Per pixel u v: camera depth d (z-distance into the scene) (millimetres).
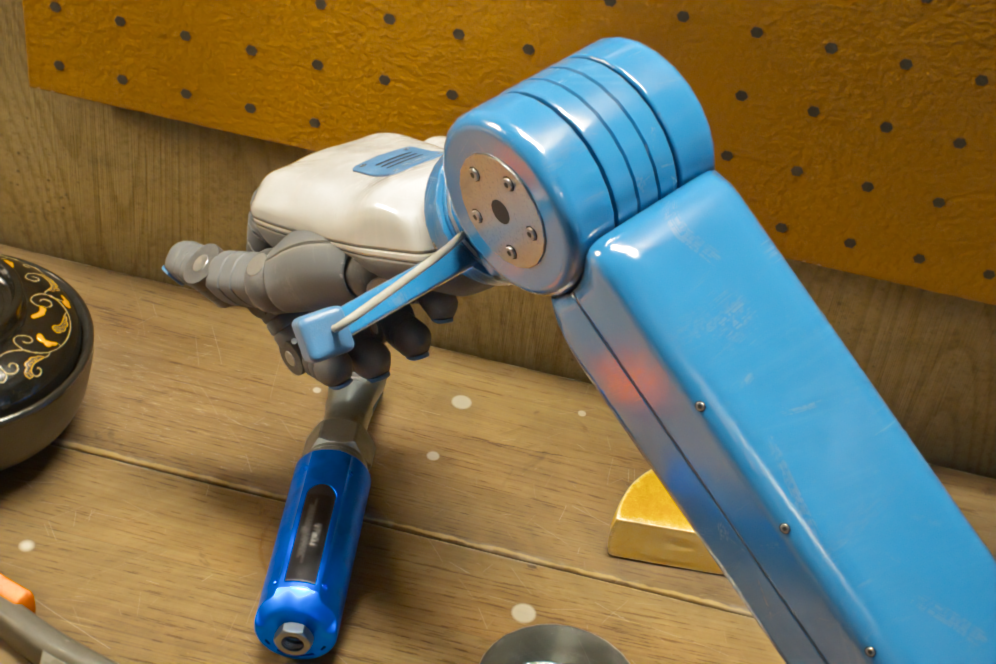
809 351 632
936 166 886
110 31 948
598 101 631
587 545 955
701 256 628
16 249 1093
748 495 618
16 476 945
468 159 643
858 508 618
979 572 628
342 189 766
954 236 910
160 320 1057
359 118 948
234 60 942
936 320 979
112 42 952
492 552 947
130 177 1045
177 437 983
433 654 884
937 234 911
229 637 877
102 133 1028
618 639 906
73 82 976
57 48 963
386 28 907
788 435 617
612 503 982
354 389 977
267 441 988
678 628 916
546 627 867
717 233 633
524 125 619
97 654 833
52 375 903
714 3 855
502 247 656
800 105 881
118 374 1017
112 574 900
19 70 1012
